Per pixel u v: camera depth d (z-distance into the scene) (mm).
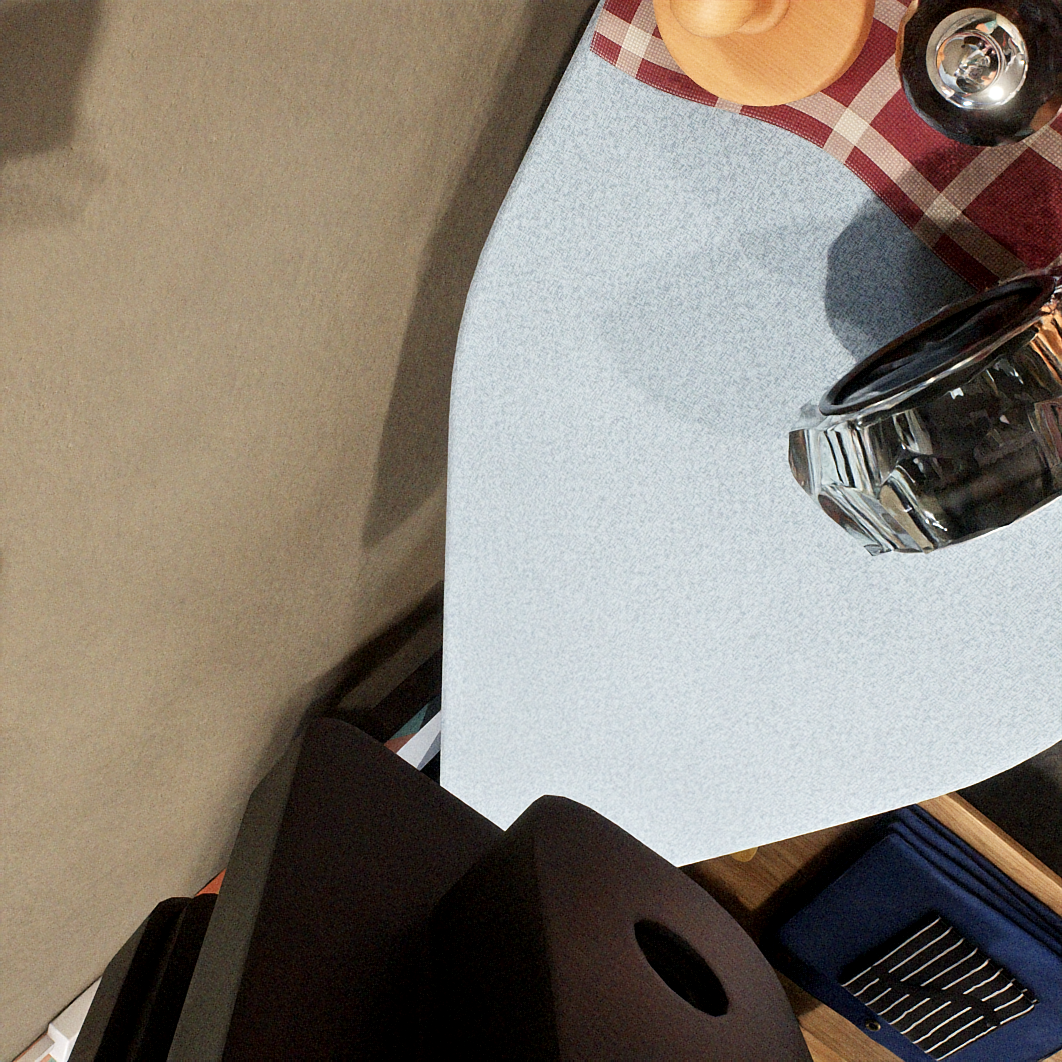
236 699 913
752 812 640
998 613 511
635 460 577
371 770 59
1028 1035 1361
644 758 663
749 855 1264
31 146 332
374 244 583
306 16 402
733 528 565
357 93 470
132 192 391
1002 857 1346
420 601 1242
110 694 683
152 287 443
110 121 355
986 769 550
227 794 1093
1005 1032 1378
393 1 442
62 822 754
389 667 1339
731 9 382
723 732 625
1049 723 521
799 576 558
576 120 510
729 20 385
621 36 480
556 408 587
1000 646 518
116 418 486
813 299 492
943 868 1341
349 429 731
